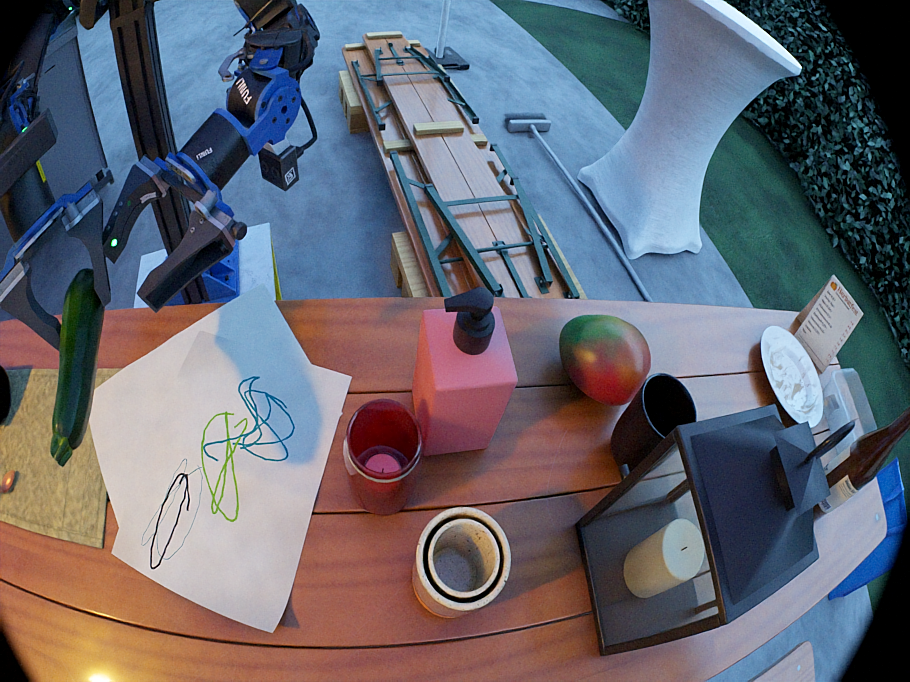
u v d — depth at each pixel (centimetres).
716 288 191.1
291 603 39.2
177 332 52.7
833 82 209.6
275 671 35.3
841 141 229.0
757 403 59.0
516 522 46.5
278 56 36.6
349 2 329.1
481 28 319.0
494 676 37.8
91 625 32.3
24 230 24.6
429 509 46.7
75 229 29.3
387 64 208.3
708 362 61.7
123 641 32.7
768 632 40.1
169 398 47.8
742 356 63.6
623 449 47.2
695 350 62.5
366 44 222.1
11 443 39.1
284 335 54.5
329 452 47.9
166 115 60.3
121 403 45.9
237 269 96.2
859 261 248.3
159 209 70.4
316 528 43.5
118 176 182.2
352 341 55.4
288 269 161.2
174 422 46.4
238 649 35.7
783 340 65.3
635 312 64.4
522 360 57.2
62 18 35.9
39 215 25.5
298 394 50.7
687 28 117.3
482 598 33.8
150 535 39.4
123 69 47.7
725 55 113.4
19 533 34.2
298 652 36.7
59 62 113.9
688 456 28.8
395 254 156.1
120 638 32.7
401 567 42.7
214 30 287.7
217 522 41.8
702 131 148.0
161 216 71.7
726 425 30.5
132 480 41.9
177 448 44.6
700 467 28.3
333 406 50.6
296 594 39.7
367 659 37.5
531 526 46.4
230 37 277.5
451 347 40.5
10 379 43.5
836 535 47.6
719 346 63.8
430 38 291.8
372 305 58.6
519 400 54.2
